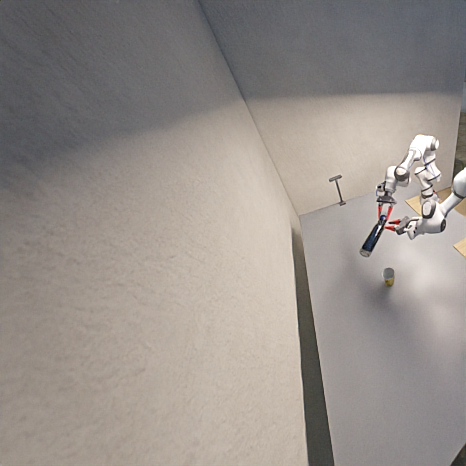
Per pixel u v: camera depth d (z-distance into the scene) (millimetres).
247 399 454
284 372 674
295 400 683
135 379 262
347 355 791
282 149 1855
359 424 630
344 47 1780
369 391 698
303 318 1111
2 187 206
